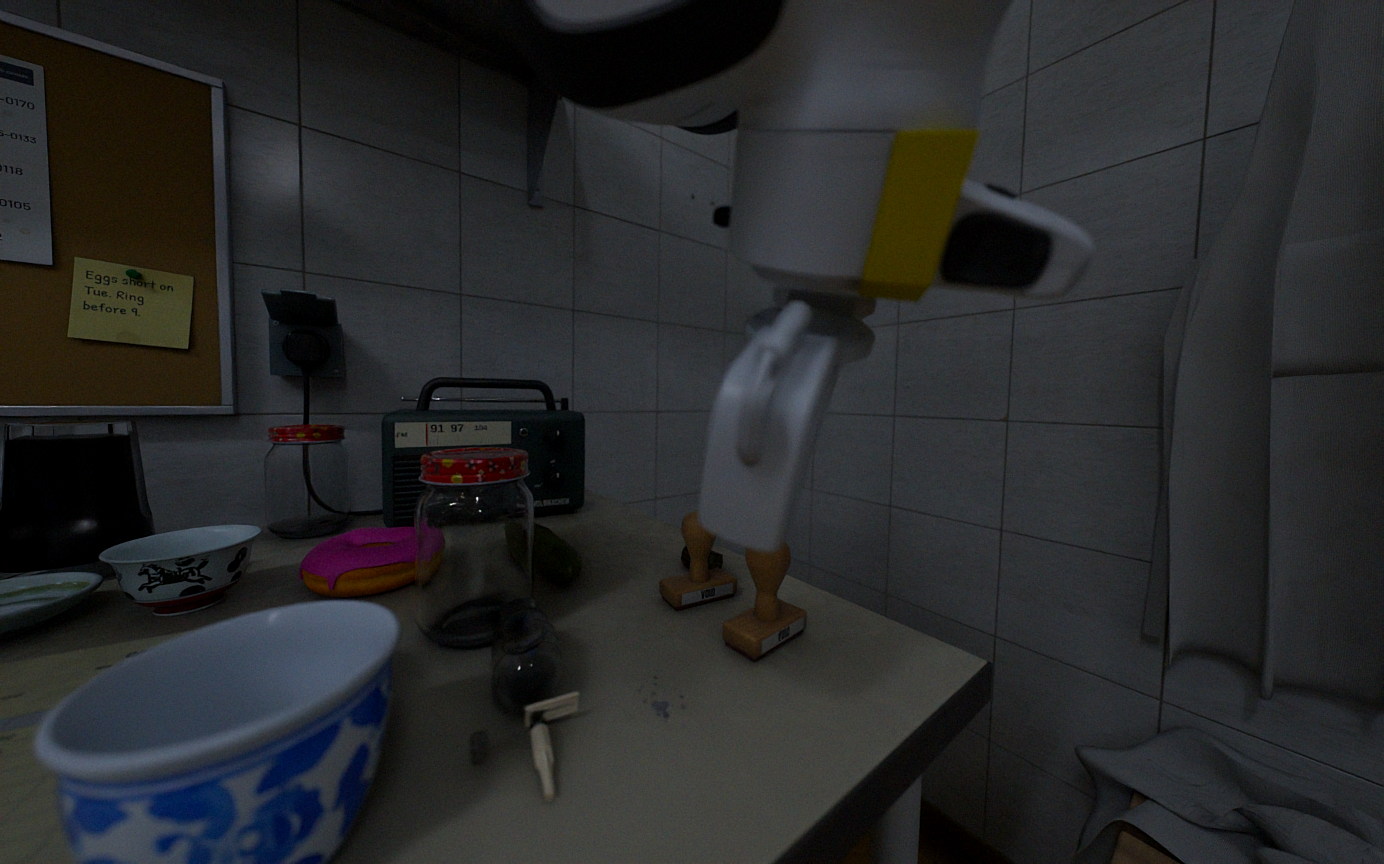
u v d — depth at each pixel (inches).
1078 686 27.22
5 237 17.44
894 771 8.17
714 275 40.65
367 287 25.10
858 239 5.97
